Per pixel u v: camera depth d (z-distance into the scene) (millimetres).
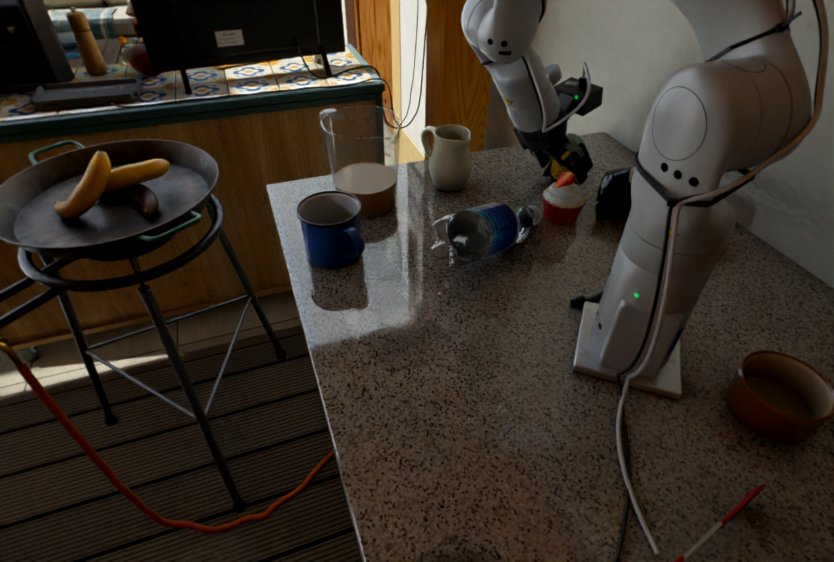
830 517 466
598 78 1082
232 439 1502
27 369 881
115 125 1333
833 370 600
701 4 438
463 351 610
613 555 437
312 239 691
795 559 437
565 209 794
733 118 379
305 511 1345
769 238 792
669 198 431
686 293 498
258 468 1435
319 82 1507
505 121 1501
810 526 459
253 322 1869
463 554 435
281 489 1391
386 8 2550
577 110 745
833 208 694
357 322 643
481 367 592
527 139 794
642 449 515
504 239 693
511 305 673
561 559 433
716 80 382
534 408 550
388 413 541
